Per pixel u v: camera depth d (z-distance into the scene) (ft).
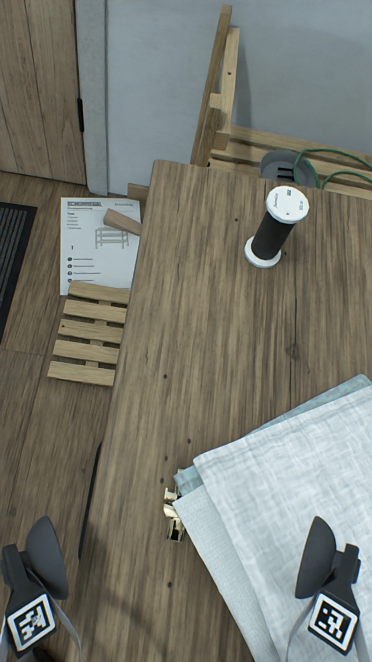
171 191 1.125
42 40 2.803
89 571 0.780
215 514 0.788
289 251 1.104
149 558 0.801
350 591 0.593
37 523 0.690
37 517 3.005
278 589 0.724
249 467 0.831
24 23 2.699
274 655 0.701
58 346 3.402
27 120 3.449
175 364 0.950
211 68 2.695
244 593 0.728
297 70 2.820
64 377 3.317
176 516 0.812
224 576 0.732
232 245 1.088
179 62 2.870
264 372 0.971
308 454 0.855
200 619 0.772
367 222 1.174
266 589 0.718
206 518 0.777
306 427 0.880
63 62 2.950
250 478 0.821
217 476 0.801
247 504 0.791
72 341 3.517
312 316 1.041
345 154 3.168
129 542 0.807
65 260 3.780
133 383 0.922
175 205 1.110
